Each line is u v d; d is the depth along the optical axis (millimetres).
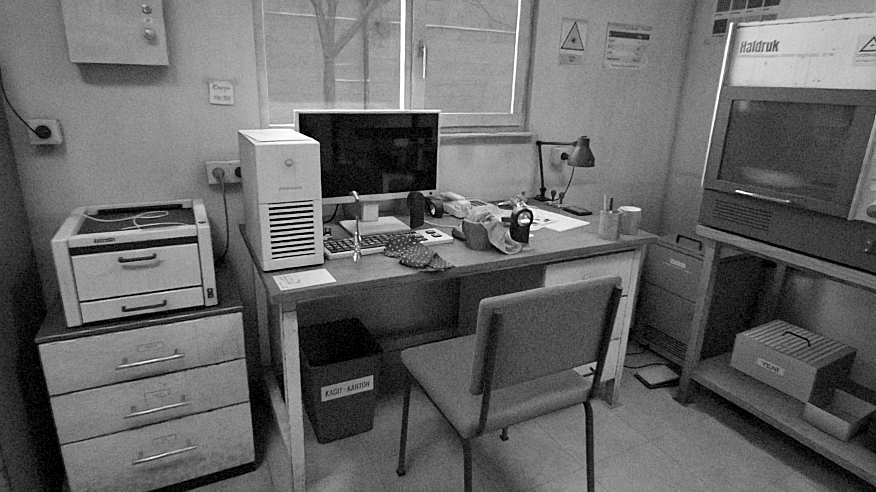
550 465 1770
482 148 2270
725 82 1770
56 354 1315
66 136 1578
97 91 1582
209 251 1441
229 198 1844
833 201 1495
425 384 1422
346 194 1803
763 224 1704
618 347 2017
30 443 1380
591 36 2371
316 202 1419
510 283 1925
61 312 1432
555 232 1889
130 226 1482
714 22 2529
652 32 2532
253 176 1393
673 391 2223
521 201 2267
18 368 1355
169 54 1641
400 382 2228
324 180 1754
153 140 1687
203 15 1654
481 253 1634
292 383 1416
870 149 1404
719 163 1801
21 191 1551
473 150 2252
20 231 1500
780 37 1597
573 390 1393
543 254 1654
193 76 1688
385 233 1813
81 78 1555
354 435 1889
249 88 1775
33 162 1558
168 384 1466
